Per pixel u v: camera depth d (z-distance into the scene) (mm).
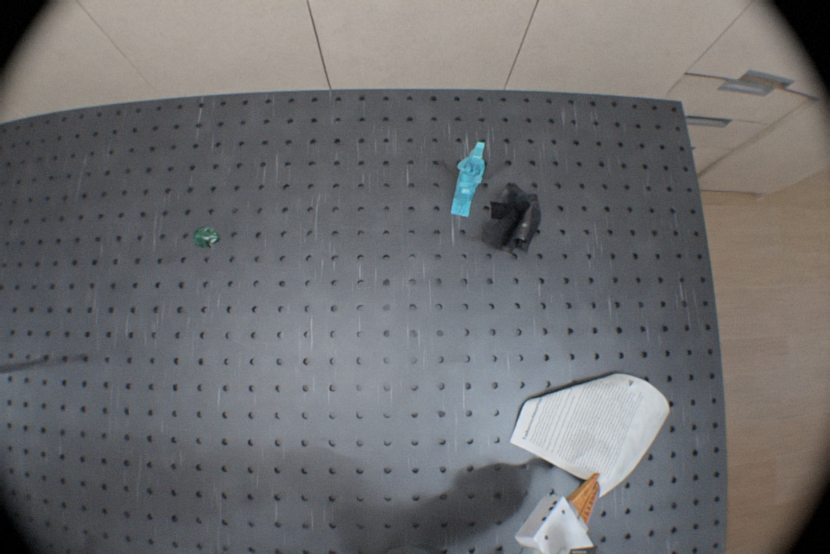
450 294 781
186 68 880
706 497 725
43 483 701
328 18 770
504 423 744
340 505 714
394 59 900
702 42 808
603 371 763
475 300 780
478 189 817
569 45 852
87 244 783
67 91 896
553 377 759
